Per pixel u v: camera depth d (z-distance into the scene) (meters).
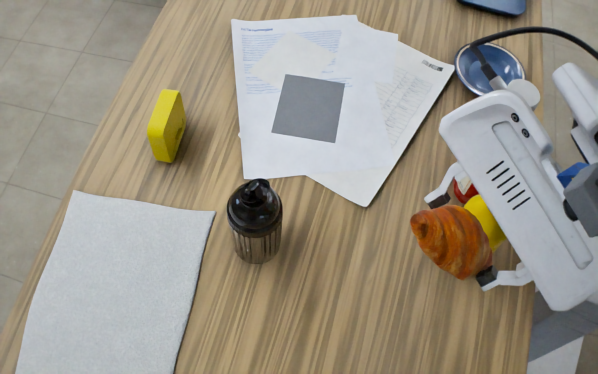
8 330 0.643
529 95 0.571
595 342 1.528
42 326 0.644
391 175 0.757
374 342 0.648
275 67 0.842
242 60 0.843
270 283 0.682
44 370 0.619
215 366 0.632
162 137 0.696
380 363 0.636
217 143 0.777
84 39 2.064
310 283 0.683
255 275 0.686
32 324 0.645
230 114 0.801
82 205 0.724
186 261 0.690
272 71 0.838
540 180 0.430
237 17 0.895
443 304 0.671
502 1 0.930
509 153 0.436
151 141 0.709
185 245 0.700
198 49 0.860
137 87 0.823
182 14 0.897
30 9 2.151
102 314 0.655
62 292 0.666
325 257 0.699
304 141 0.779
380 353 0.642
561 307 0.439
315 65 0.844
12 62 2.011
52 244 0.700
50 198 1.734
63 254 0.690
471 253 0.448
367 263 0.696
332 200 0.737
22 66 2.000
